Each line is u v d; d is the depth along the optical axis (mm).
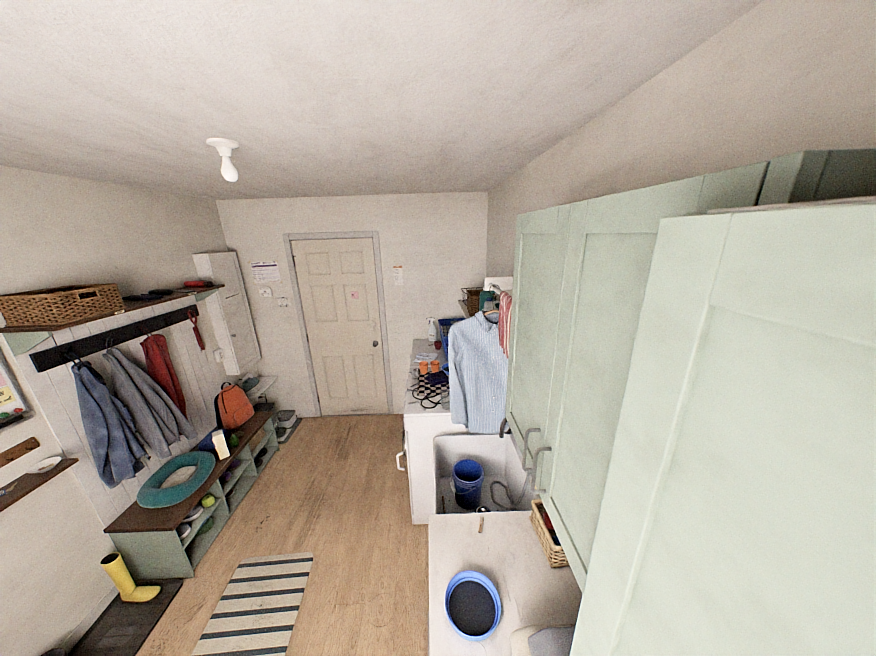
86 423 1587
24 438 1404
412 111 916
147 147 1174
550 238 659
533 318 785
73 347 1587
